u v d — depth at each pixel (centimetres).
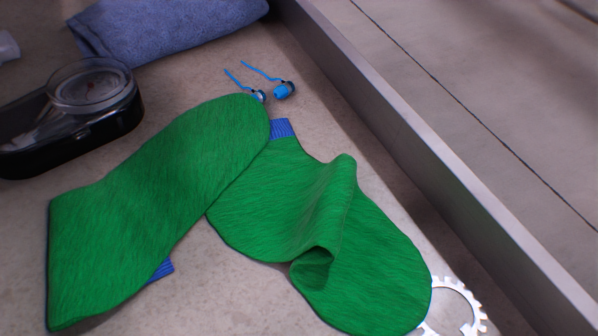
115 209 29.3
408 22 162.7
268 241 28.5
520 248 24.4
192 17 41.4
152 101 37.5
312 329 25.1
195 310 25.6
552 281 23.1
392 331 24.9
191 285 26.6
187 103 37.5
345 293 26.3
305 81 39.9
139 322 25.0
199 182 31.2
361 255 28.1
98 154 33.3
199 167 32.0
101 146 33.9
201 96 38.1
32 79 38.9
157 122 35.8
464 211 28.0
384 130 33.9
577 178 114.7
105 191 30.4
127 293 25.6
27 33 43.6
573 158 119.5
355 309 25.7
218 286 26.6
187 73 40.2
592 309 22.1
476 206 26.7
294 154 33.7
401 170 33.2
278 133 35.1
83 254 26.6
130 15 40.2
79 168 32.4
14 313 25.2
